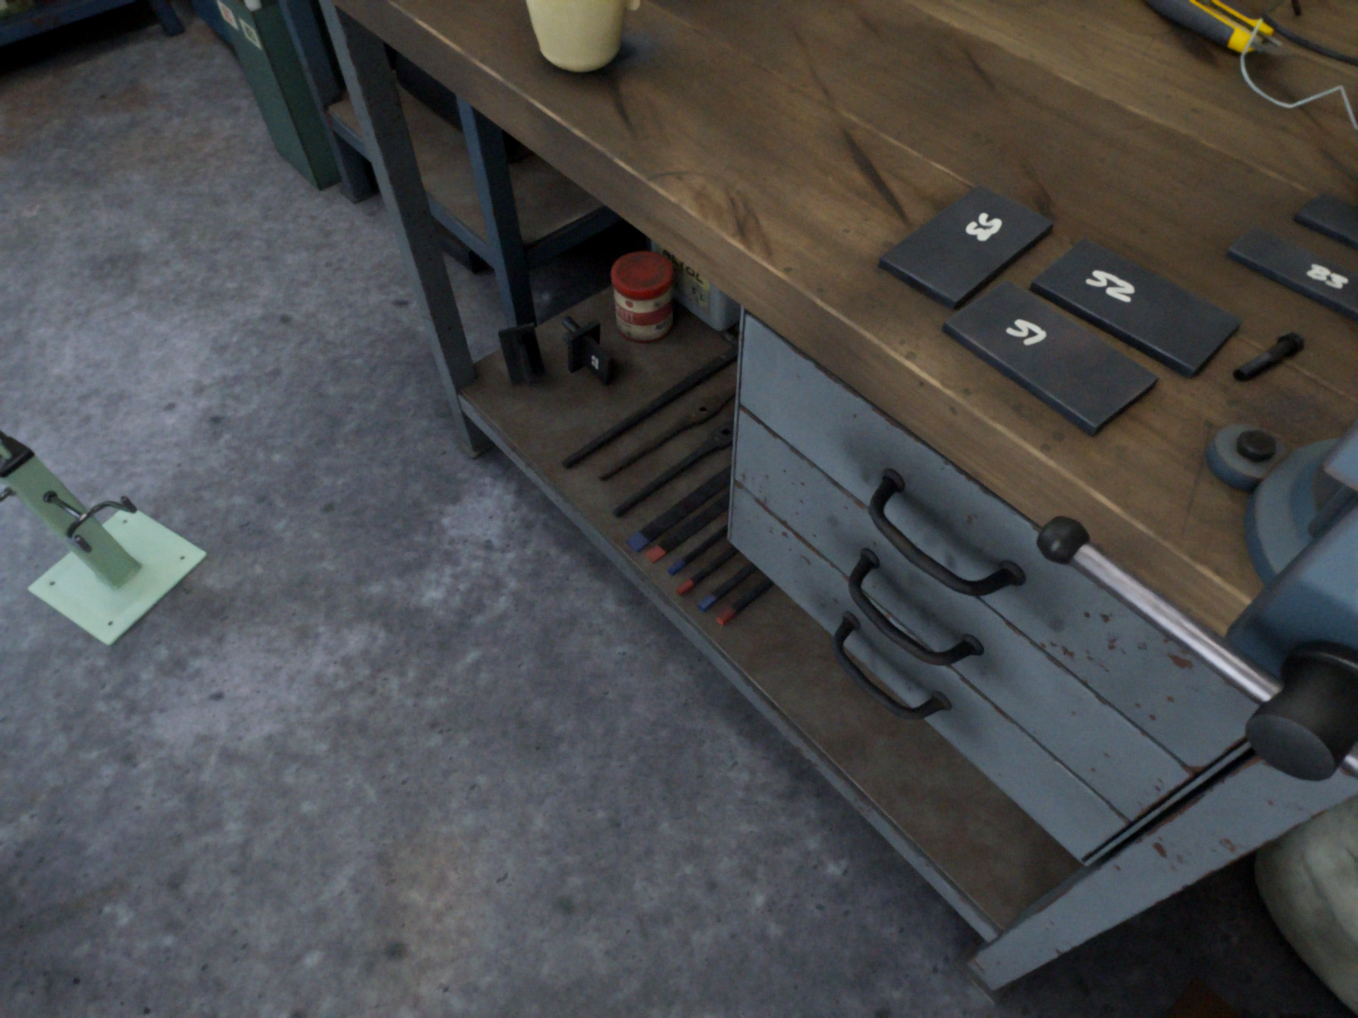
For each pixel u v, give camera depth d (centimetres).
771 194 63.4
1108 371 52.2
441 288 134.5
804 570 88.6
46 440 166.3
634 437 144.1
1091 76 71.9
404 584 147.8
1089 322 55.6
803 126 68.2
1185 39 75.0
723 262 62.7
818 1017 111.5
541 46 71.4
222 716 134.9
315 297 188.1
